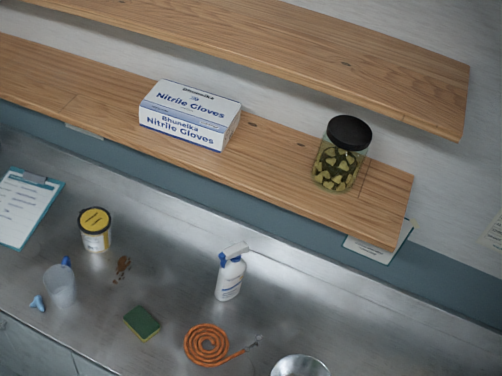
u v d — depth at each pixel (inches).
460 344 56.34
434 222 48.08
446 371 54.24
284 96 46.90
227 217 62.95
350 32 37.38
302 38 36.48
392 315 58.94
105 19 38.31
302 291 61.03
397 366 54.82
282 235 60.99
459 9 33.19
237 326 58.06
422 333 57.37
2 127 72.79
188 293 60.70
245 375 54.35
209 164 45.59
